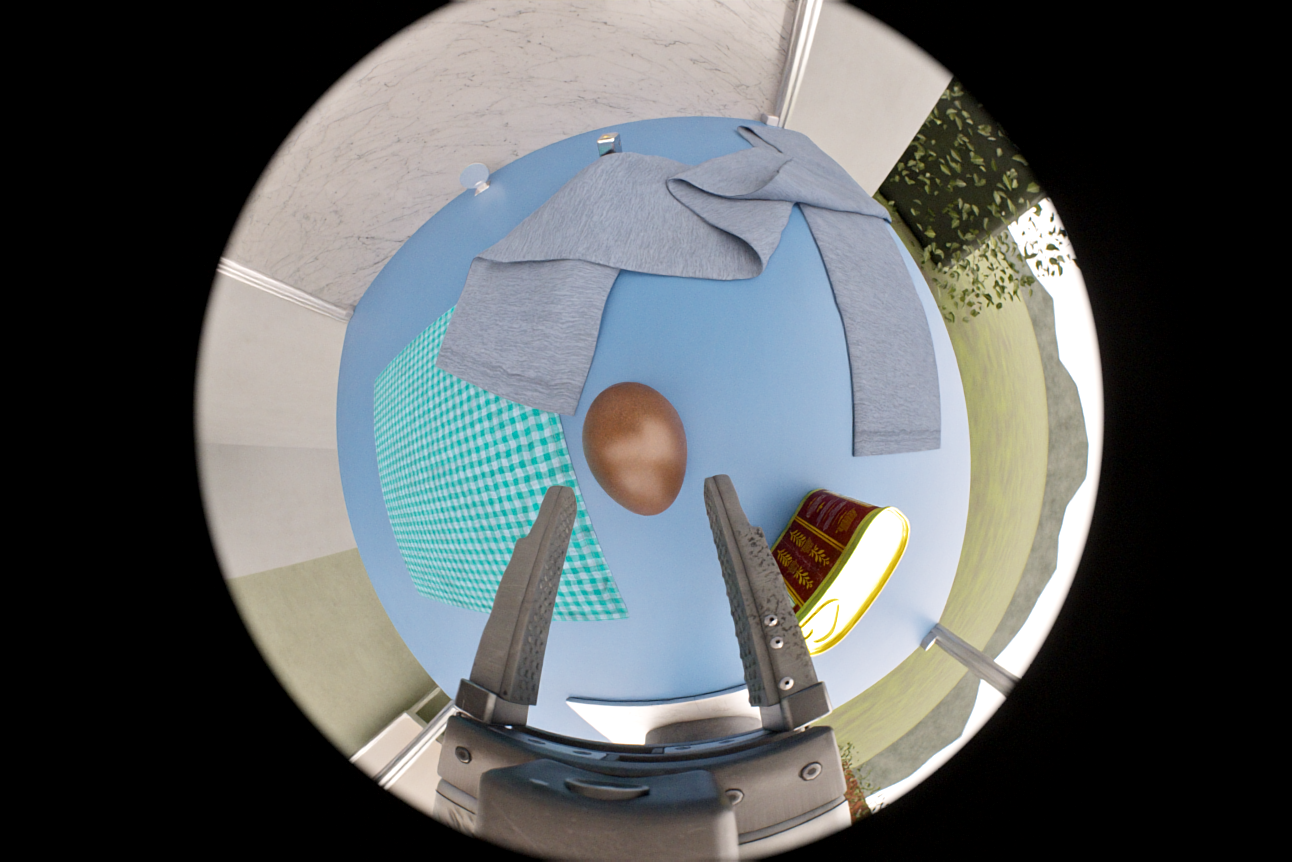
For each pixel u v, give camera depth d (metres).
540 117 0.162
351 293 0.231
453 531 0.185
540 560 0.071
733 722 0.114
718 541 0.083
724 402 0.174
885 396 0.156
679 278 0.185
